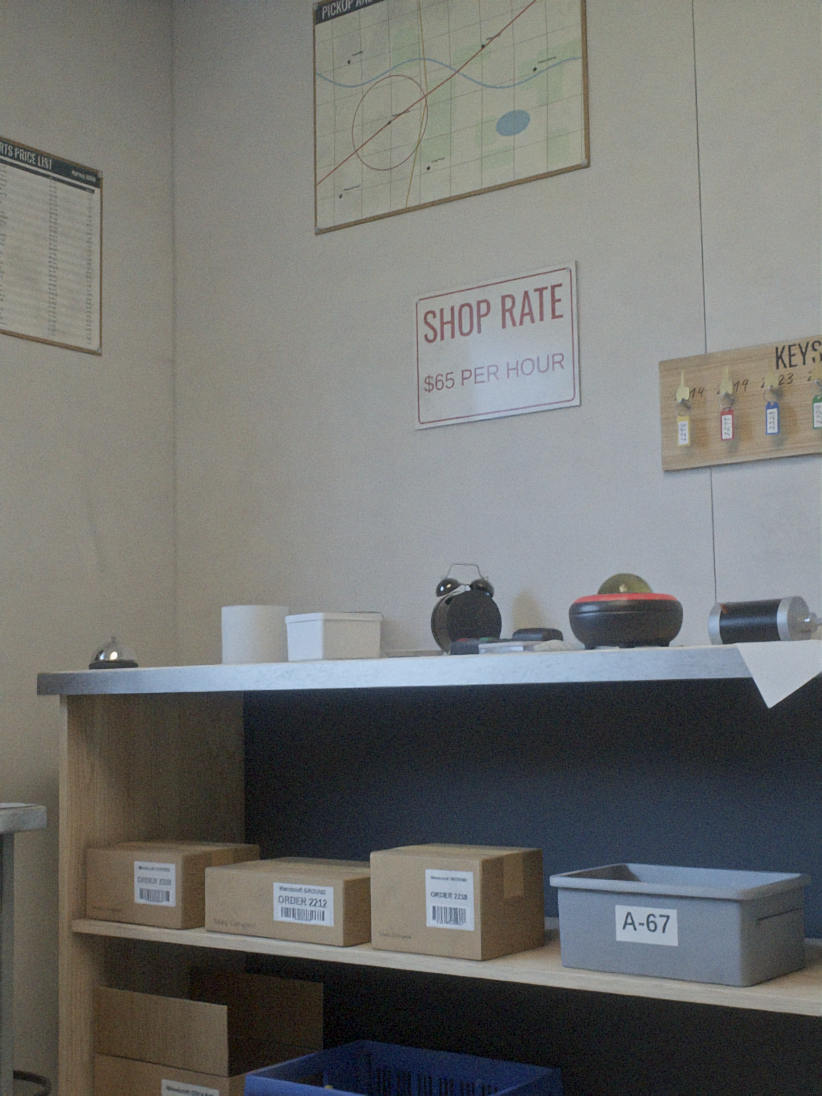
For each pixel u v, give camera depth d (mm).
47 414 2926
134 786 2739
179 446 3180
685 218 2501
